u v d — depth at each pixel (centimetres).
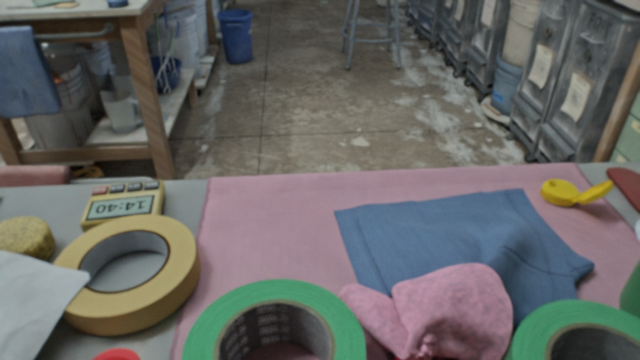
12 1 165.1
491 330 32.8
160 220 45.6
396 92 283.2
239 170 211.8
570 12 177.4
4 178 58.4
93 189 50.3
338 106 266.8
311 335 35.0
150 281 38.9
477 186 54.9
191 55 267.5
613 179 55.6
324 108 264.6
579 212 50.8
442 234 44.3
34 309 36.1
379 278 41.0
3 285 37.7
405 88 288.2
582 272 42.0
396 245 44.1
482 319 33.0
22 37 150.9
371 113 259.5
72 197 53.2
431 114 258.7
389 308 37.4
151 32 254.6
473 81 278.4
